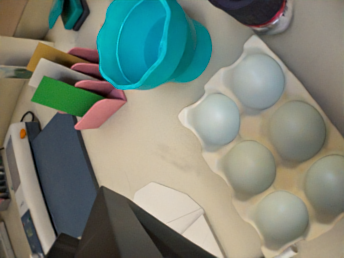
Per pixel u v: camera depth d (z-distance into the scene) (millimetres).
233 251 237
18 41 449
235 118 230
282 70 176
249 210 191
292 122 193
